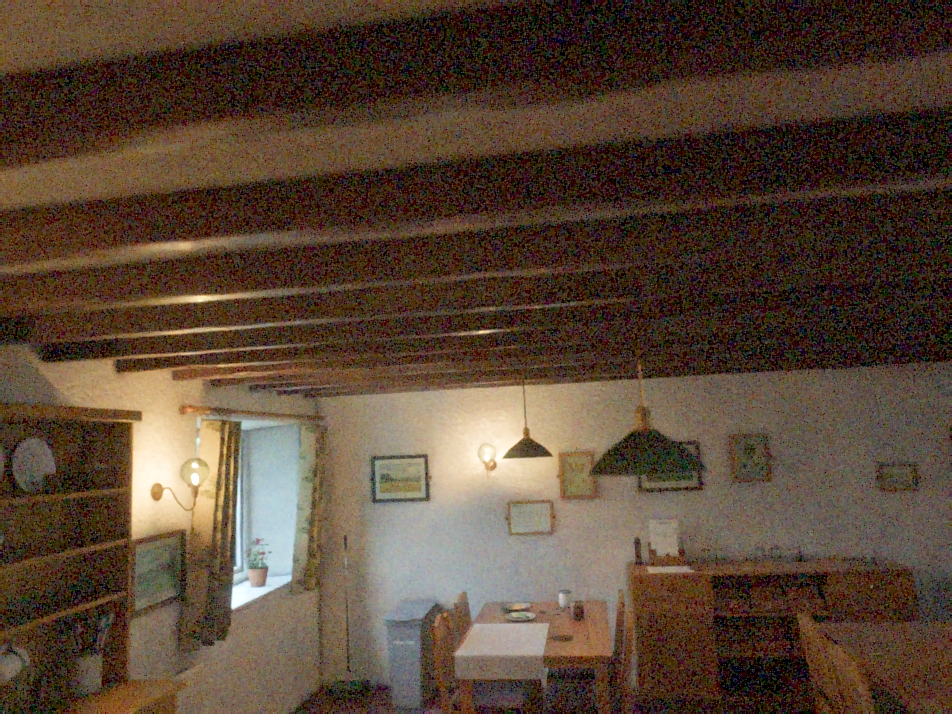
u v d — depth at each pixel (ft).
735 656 15.148
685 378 17.466
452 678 12.897
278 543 17.229
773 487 16.850
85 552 8.918
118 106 2.958
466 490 17.997
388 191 4.284
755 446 16.980
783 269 6.632
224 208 4.449
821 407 16.885
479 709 12.098
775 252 5.400
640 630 15.500
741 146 3.971
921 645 11.173
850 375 16.863
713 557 16.878
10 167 3.213
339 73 2.813
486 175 4.197
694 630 15.350
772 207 5.314
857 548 16.404
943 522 16.183
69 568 9.613
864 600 14.870
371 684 17.795
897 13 2.498
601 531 17.353
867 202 5.212
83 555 9.800
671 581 15.518
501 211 4.155
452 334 8.730
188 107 2.906
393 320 8.765
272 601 15.638
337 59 2.820
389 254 5.761
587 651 11.669
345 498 18.463
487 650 11.976
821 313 9.384
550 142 4.042
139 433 11.408
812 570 15.162
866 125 3.875
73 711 8.461
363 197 4.307
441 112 2.899
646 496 17.276
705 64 2.612
